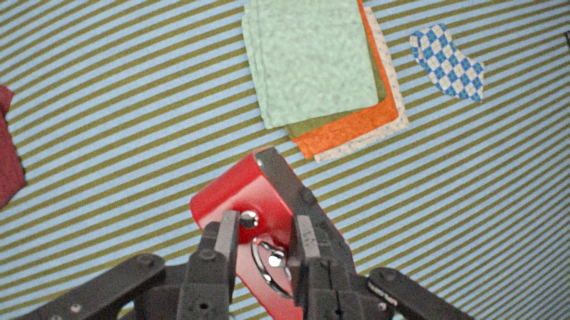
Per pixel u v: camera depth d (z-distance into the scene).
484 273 0.634
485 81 0.618
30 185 0.514
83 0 0.515
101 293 0.083
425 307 0.091
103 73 0.526
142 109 0.538
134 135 0.537
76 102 0.522
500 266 0.639
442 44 0.590
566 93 0.653
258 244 0.140
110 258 0.537
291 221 0.157
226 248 0.118
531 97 0.636
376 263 0.598
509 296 0.648
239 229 0.160
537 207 0.648
